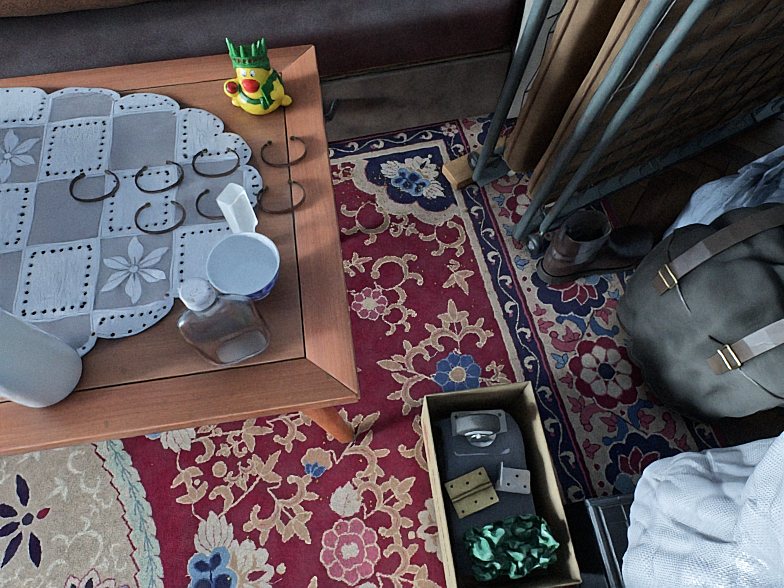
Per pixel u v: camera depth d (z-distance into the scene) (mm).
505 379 1116
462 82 1269
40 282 650
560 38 847
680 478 667
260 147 747
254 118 771
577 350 1144
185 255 667
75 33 1038
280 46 1060
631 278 1020
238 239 617
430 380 1116
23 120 771
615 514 815
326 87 1191
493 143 1142
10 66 1002
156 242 679
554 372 1122
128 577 958
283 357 610
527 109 1011
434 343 1153
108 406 586
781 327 753
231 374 601
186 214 695
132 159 735
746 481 601
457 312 1185
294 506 1009
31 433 573
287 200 707
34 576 960
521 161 1156
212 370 604
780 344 760
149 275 655
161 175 722
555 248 1114
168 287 651
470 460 928
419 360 1136
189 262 662
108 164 731
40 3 991
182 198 706
